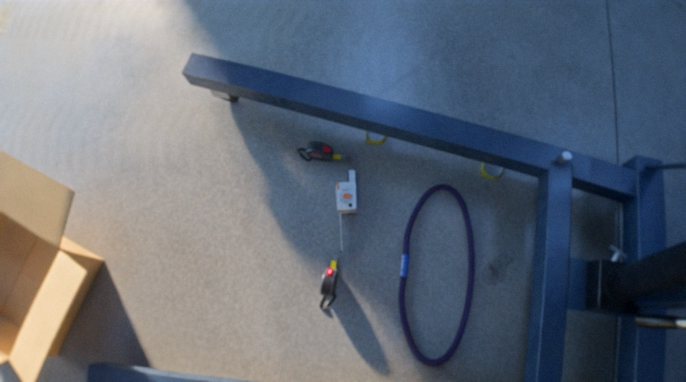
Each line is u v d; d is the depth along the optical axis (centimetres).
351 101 98.7
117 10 127.9
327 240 104.6
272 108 115.8
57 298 79.6
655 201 90.2
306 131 113.6
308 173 110.0
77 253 92.1
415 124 96.8
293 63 120.1
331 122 114.3
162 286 101.5
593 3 126.8
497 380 94.5
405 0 126.6
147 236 105.3
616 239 103.9
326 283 95.0
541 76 118.3
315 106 98.5
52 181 85.8
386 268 102.4
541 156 94.2
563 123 113.7
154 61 121.2
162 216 106.8
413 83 117.7
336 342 97.4
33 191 86.8
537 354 81.6
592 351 95.9
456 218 106.0
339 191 103.7
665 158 110.5
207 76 101.3
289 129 113.8
